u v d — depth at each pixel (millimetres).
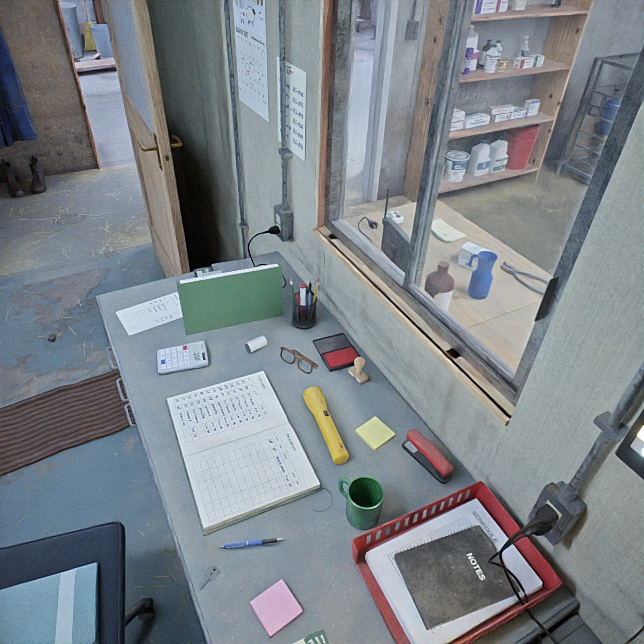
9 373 2488
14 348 2623
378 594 1036
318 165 1552
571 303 860
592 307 826
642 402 794
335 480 1241
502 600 1011
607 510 917
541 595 987
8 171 3890
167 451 1288
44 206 3795
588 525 969
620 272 765
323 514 1171
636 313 761
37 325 2766
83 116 4064
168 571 1790
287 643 966
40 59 3718
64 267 3196
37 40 3646
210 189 2709
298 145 1611
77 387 2423
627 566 913
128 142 4812
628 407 792
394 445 1326
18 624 1210
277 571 1069
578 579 1035
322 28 1317
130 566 1798
